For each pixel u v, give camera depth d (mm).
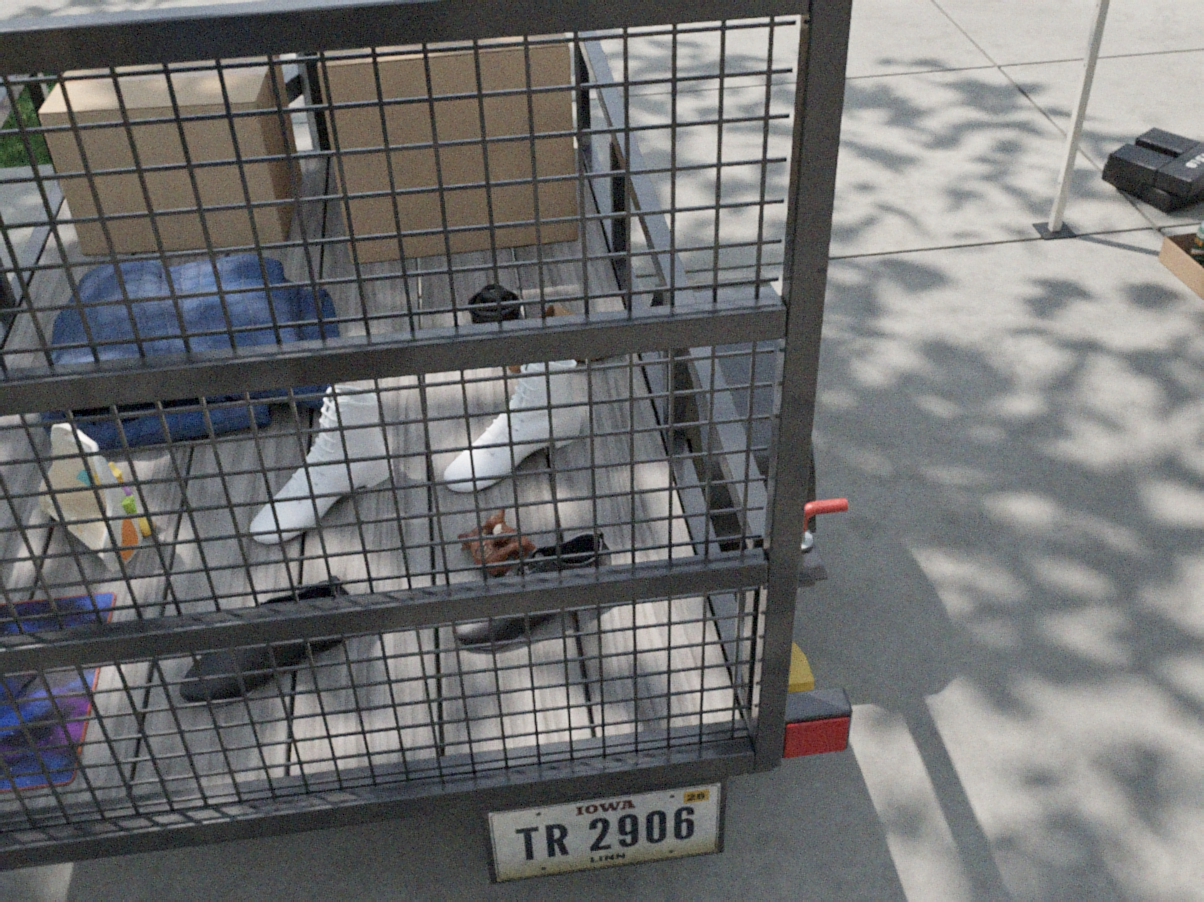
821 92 1054
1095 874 1944
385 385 2237
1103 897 1914
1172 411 2840
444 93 2381
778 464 1296
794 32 4672
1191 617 2353
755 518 1487
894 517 2590
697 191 3719
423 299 2456
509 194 2529
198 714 1668
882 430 2814
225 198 2565
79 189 2532
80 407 1143
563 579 1367
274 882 1972
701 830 1720
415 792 1545
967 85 4258
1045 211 3569
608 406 2171
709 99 4226
